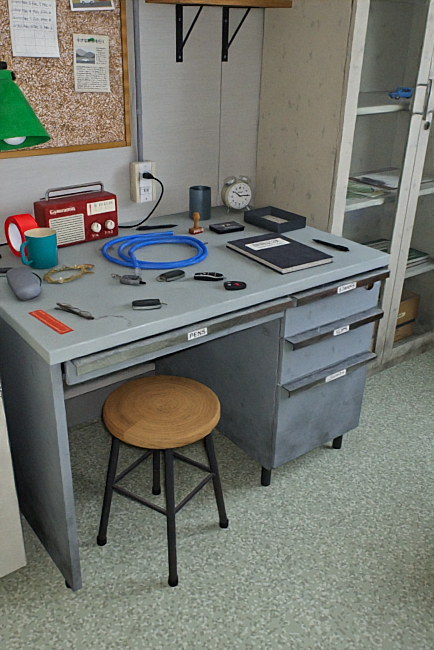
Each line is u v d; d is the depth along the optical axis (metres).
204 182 2.187
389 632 1.506
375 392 2.488
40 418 1.426
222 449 2.130
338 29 1.852
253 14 2.057
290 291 1.606
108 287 1.538
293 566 1.679
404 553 1.731
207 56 2.010
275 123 2.160
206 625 1.509
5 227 1.722
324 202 2.069
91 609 1.542
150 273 1.631
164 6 1.860
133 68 1.871
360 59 1.871
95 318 1.377
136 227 1.991
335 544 1.754
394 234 2.303
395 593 1.609
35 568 1.653
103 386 2.248
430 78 2.100
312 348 1.773
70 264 1.676
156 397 1.607
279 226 1.953
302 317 1.694
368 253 1.818
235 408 1.955
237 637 1.482
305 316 1.700
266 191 2.285
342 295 1.767
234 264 1.707
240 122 2.186
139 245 1.804
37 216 1.753
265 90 2.159
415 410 2.378
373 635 1.497
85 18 1.720
